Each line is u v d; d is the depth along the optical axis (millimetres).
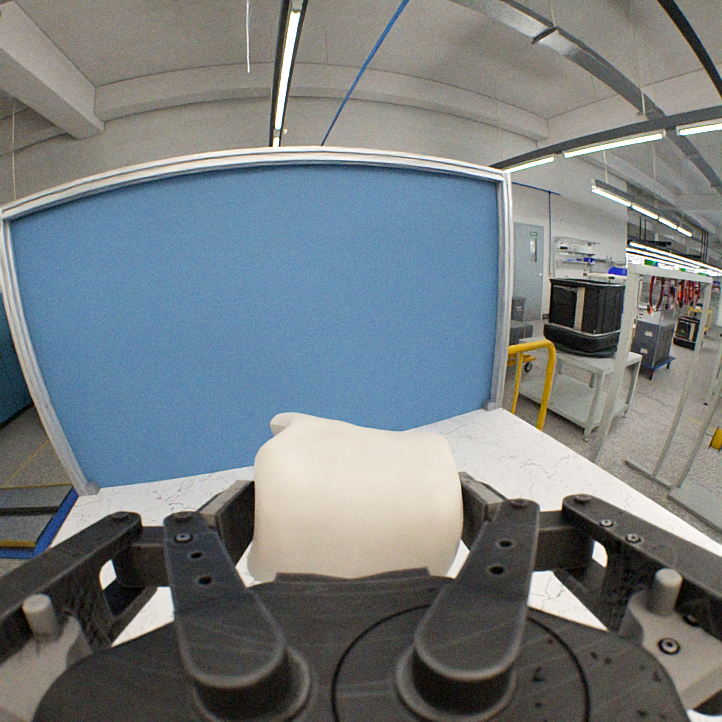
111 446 543
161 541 61
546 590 324
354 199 583
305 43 2540
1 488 1267
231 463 662
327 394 695
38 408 430
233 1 1618
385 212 613
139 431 562
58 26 1056
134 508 510
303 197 548
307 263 593
